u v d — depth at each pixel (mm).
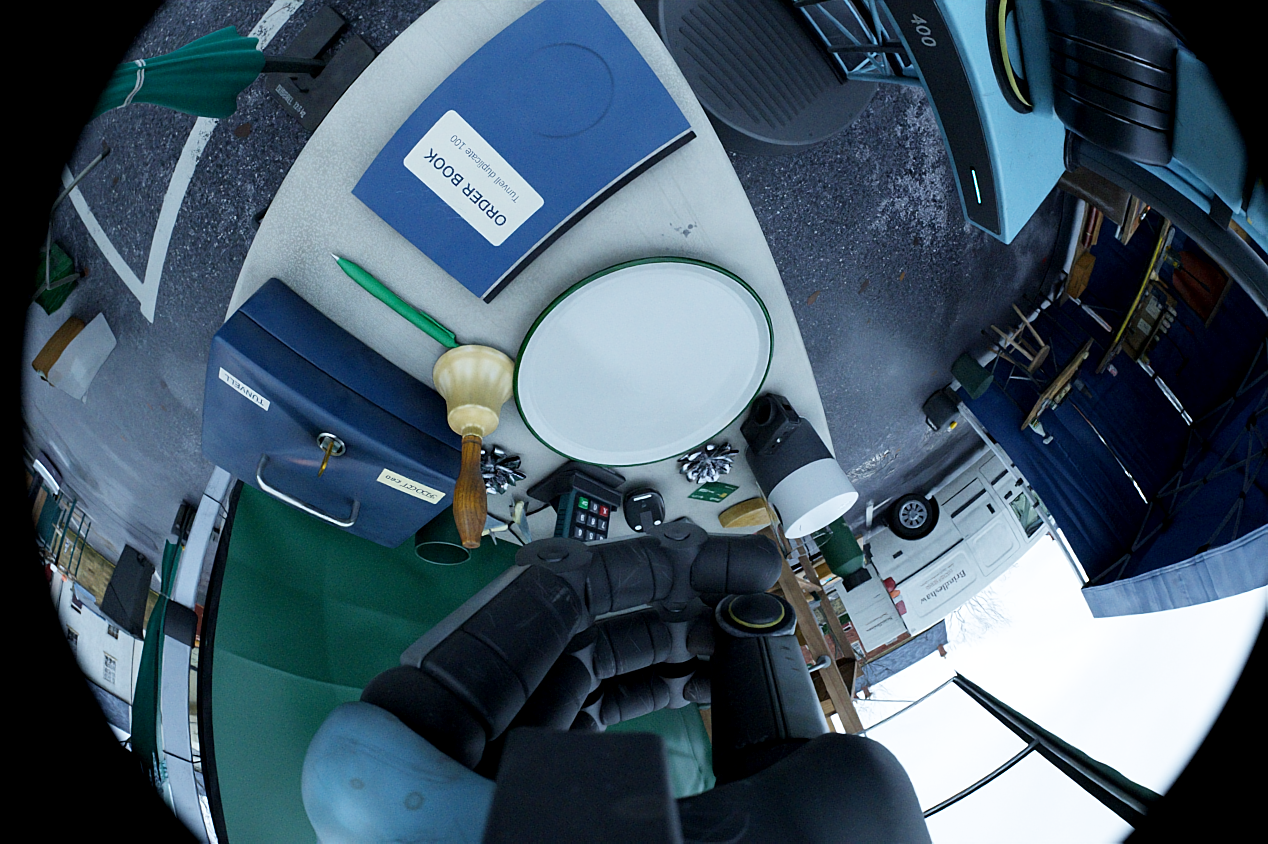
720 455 485
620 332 314
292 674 189
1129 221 409
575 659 88
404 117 146
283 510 311
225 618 151
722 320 335
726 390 408
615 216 247
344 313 220
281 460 189
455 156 171
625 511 495
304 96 350
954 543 3486
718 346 357
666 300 303
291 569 282
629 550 103
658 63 172
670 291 298
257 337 143
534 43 135
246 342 133
